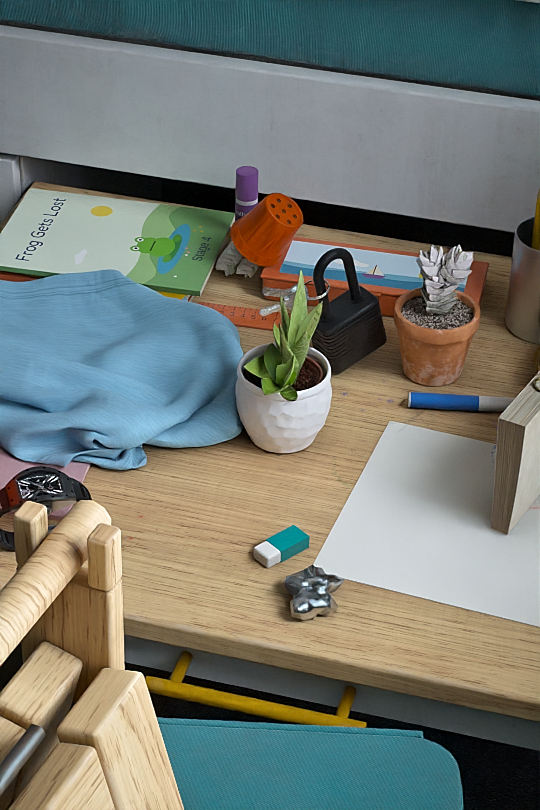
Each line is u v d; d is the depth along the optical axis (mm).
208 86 1798
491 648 1382
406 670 1361
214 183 1856
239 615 1405
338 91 1764
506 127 1737
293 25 1764
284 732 1254
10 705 729
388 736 1253
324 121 1785
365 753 1240
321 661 1374
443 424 1609
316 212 2950
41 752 759
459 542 1479
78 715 727
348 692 1412
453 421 1613
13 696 732
